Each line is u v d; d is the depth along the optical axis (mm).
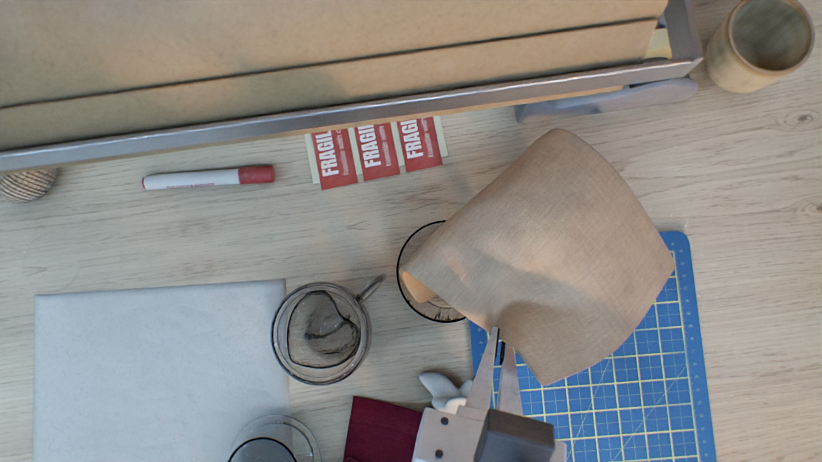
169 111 409
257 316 696
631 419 674
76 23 353
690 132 714
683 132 714
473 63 405
